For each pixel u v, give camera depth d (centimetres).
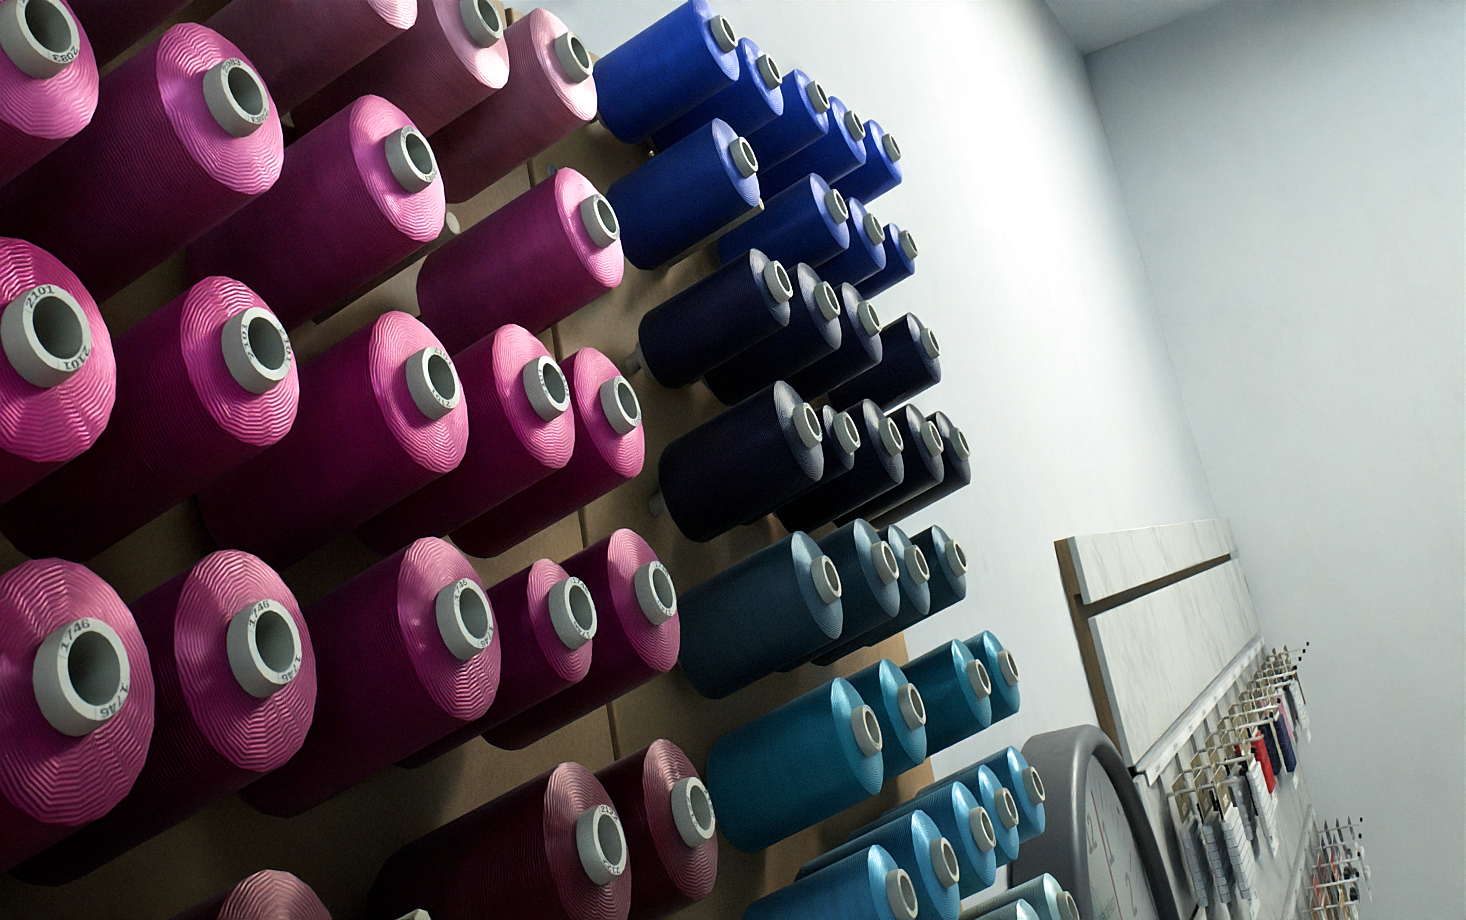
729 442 47.4
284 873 22.7
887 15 117.0
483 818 30.1
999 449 106.9
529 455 31.8
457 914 29.1
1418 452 219.7
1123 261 217.0
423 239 30.7
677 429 53.2
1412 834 208.3
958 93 135.2
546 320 38.1
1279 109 240.0
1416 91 232.1
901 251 67.9
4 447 19.8
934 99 124.1
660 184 50.6
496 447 31.8
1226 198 240.0
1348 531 221.0
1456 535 215.1
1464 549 214.2
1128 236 234.3
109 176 25.3
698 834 33.0
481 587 29.2
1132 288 217.1
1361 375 225.4
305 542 29.3
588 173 52.9
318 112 35.8
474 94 35.8
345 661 26.8
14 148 22.1
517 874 28.8
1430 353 222.3
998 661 62.1
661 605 34.7
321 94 35.8
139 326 24.7
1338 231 231.8
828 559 46.8
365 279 31.1
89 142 25.4
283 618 23.5
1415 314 224.4
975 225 123.8
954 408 98.4
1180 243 241.3
